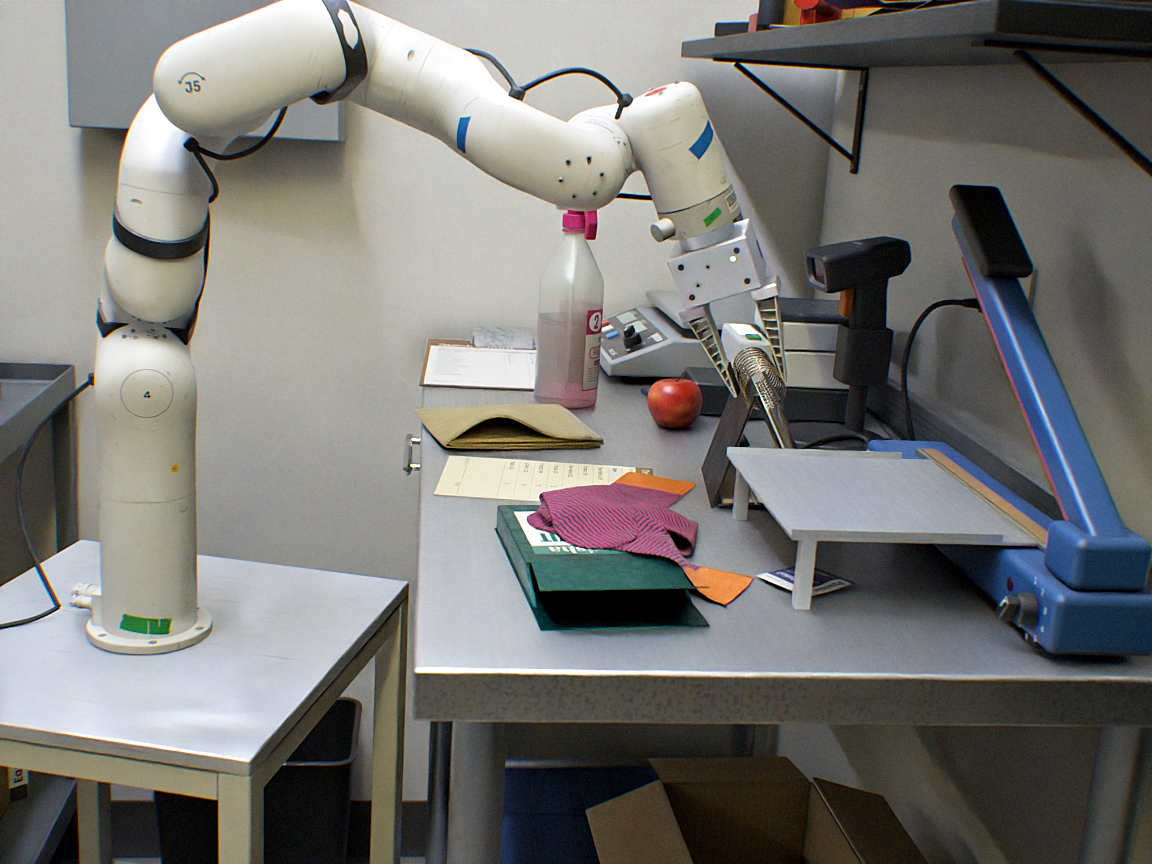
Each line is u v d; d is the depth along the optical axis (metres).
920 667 0.962
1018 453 1.375
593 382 1.668
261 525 2.121
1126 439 1.166
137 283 1.272
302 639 1.403
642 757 2.295
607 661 0.939
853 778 1.853
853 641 1.000
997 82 1.456
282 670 1.328
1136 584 0.971
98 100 1.832
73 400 2.040
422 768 2.258
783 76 2.025
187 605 1.376
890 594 1.101
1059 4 0.867
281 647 1.380
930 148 1.645
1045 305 1.326
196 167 1.270
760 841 1.444
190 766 1.164
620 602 1.045
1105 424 1.202
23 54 1.907
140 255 1.266
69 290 1.998
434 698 0.914
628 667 0.931
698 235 1.249
